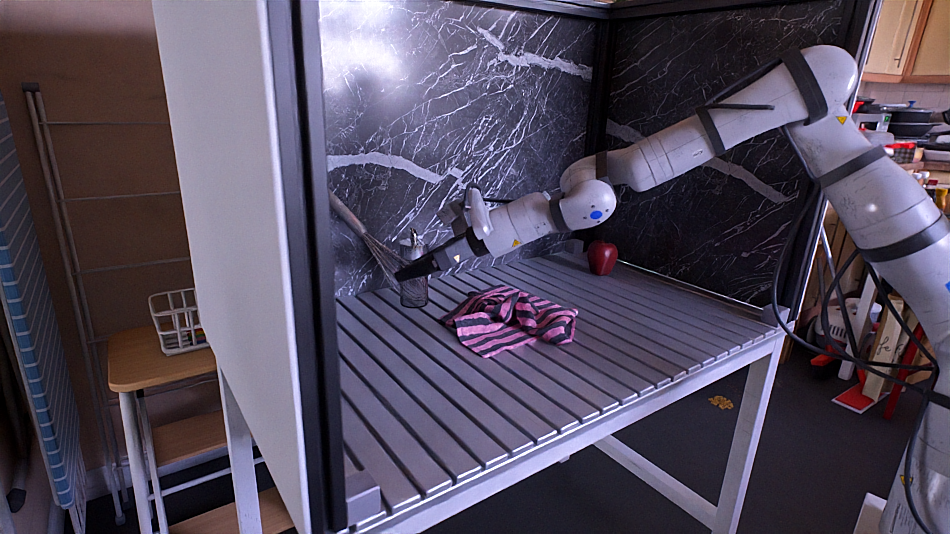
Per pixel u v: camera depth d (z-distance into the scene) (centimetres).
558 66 135.5
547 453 75.5
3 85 124.8
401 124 114.5
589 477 176.3
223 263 68.1
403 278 84.2
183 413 170.6
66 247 140.5
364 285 120.5
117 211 144.6
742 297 122.3
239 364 70.7
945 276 66.0
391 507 59.6
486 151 129.8
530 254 149.2
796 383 239.1
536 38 128.9
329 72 102.5
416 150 118.4
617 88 141.6
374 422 74.2
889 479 180.6
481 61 121.7
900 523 72.7
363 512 57.1
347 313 109.5
